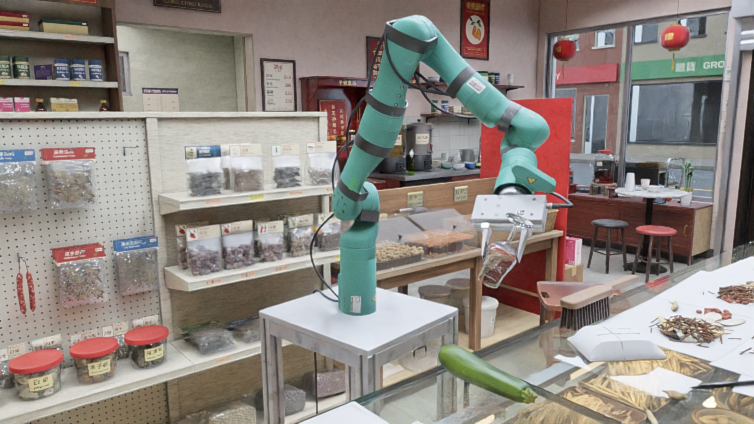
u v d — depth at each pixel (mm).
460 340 3261
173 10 4057
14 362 1851
